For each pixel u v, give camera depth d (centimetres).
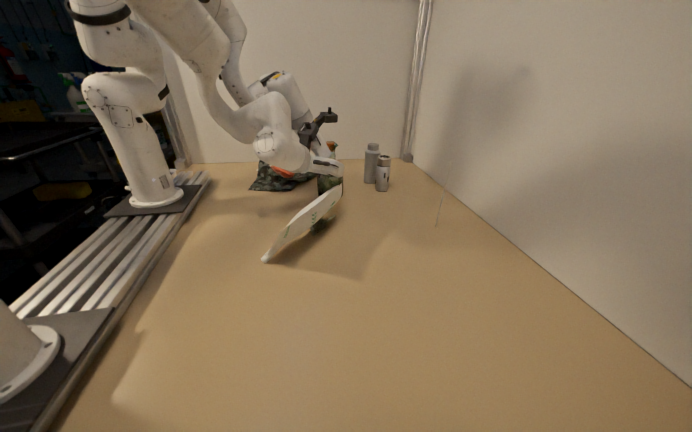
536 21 58.1
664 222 40.2
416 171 115.3
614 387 38.3
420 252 64.5
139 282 50.2
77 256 52.5
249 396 35.2
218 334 42.9
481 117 77.5
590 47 48.1
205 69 42.8
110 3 49.3
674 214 39.1
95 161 190.5
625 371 40.5
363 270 57.9
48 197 139.8
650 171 41.3
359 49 103.3
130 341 41.2
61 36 412.3
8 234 98.6
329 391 36.2
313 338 43.0
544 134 58.4
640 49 41.3
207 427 32.0
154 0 34.0
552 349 43.2
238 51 60.0
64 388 33.6
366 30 100.5
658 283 41.4
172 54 91.2
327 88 107.9
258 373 37.8
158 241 58.0
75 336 36.7
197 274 54.5
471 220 79.5
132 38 54.9
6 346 29.9
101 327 38.5
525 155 63.6
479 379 38.5
